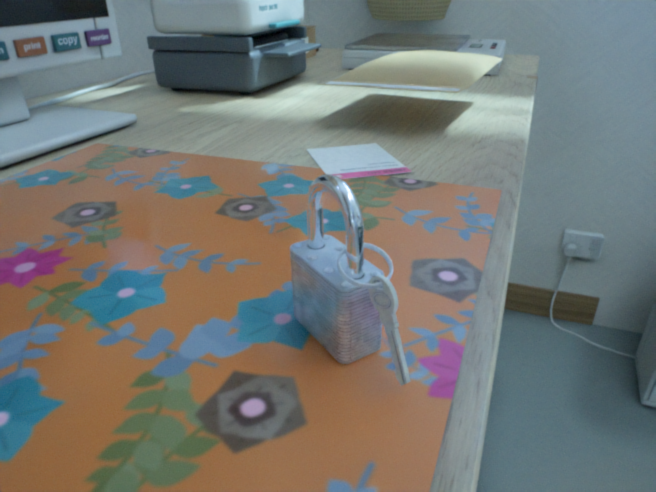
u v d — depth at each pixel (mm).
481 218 332
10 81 519
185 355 215
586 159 1460
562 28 1333
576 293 1660
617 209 1491
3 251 302
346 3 1508
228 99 687
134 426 181
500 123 552
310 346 219
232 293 257
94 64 833
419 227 321
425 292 255
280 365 209
